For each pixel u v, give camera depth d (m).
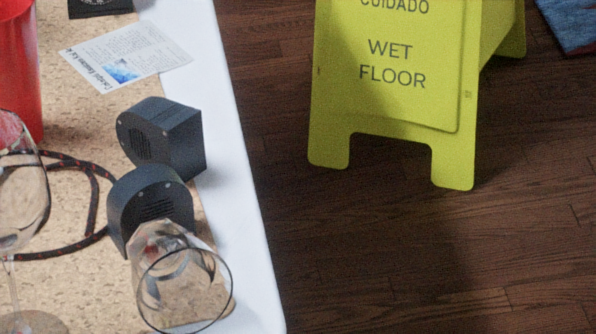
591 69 3.032
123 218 1.498
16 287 1.504
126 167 1.636
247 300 1.484
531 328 2.509
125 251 1.520
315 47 2.739
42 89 1.745
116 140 1.671
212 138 1.673
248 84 3.033
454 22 2.635
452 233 2.687
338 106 2.765
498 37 2.924
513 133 2.890
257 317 1.466
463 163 2.748
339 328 2.524
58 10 1.864
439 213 2.728
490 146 2.863
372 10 2.670
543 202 2.740
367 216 2.728
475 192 2.767
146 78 1.754
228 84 1.748
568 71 3.029
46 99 1.731
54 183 1.620
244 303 1.481
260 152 2.873
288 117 2.950
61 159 1.647
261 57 3.100
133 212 1.499
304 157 2.858
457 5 2.621
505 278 2.599
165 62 1.778
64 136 1.679
